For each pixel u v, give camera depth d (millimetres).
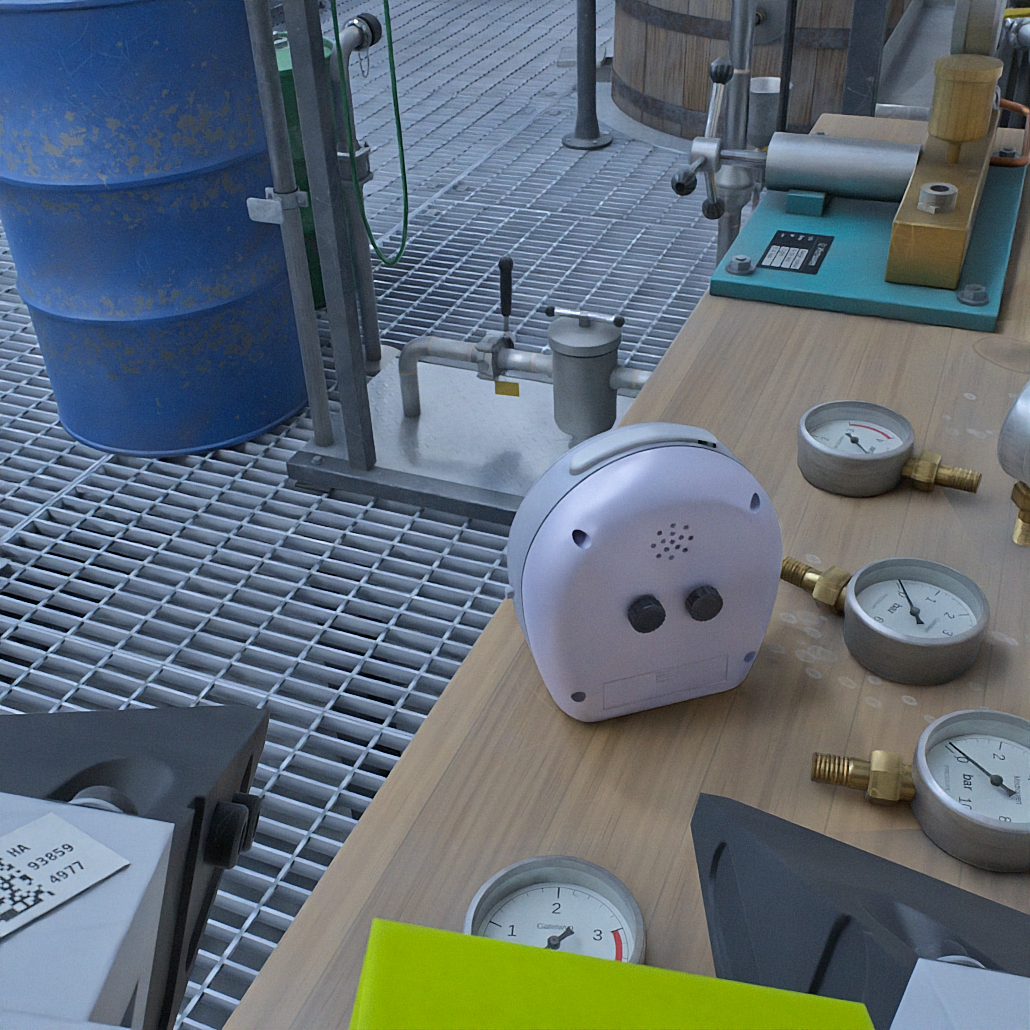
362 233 2533
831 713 520
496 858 464
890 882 123
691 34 3729
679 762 501
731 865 140
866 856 135
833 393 748
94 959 71
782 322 831
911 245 824
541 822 477
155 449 2407
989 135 957
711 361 788
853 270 864
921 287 836
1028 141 1025
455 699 537
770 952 120
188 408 2363
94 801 91
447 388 2516
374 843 472
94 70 1979
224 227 2217
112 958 72
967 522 631
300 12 1784
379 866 463
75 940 72
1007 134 1137
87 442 2454
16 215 2187
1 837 79
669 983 64
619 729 517
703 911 440
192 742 121
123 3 1935
